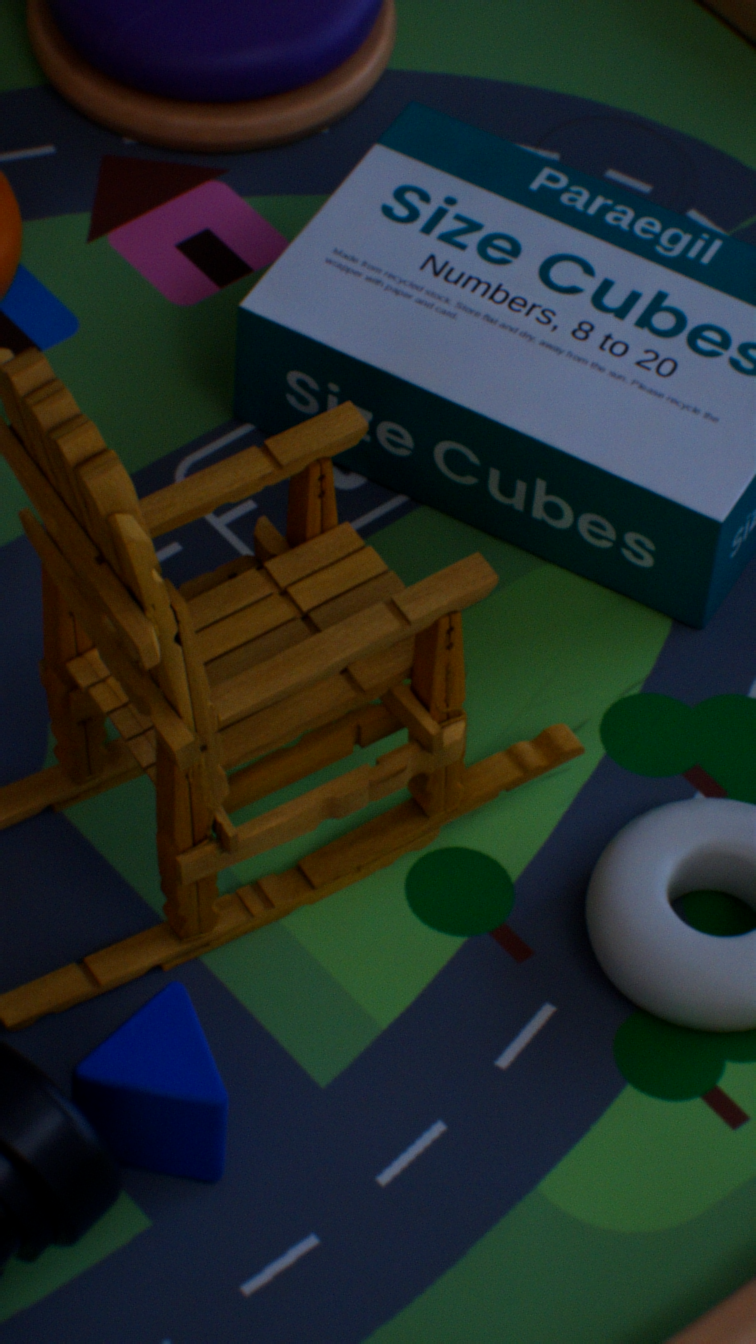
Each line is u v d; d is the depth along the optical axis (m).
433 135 1.151
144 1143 0.964
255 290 1.106
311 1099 0.991
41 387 0.896
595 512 1.085
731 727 1.076
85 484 0.877
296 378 1.110
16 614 1.085
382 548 1.109
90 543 0.912
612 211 1.136
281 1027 1.004
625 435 1.080
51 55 1.212
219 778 0.963
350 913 1.028
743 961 1.000
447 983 1.016
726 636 1.097
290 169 1.204
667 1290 0.962
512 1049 1.004
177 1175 0.972
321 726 0.991
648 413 1.086
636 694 1.081
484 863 1.041
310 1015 1.007
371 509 1.118
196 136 1.198
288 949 1.019
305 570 1.012
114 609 0.901
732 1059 1.007
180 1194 0.970
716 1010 0.998
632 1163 0.985
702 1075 1.003
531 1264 0.964
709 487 1.070
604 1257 0.967
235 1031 1.002
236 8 1.196
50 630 0.994
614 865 1.018
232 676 0.994
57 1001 0.996
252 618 1.004
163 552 1.103
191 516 0.984
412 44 1.244
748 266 1.125
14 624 1.082
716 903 1.038
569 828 1.051
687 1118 0.994
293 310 1.102
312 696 0.990
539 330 1.103
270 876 1.025
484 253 1.121
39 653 1.076
